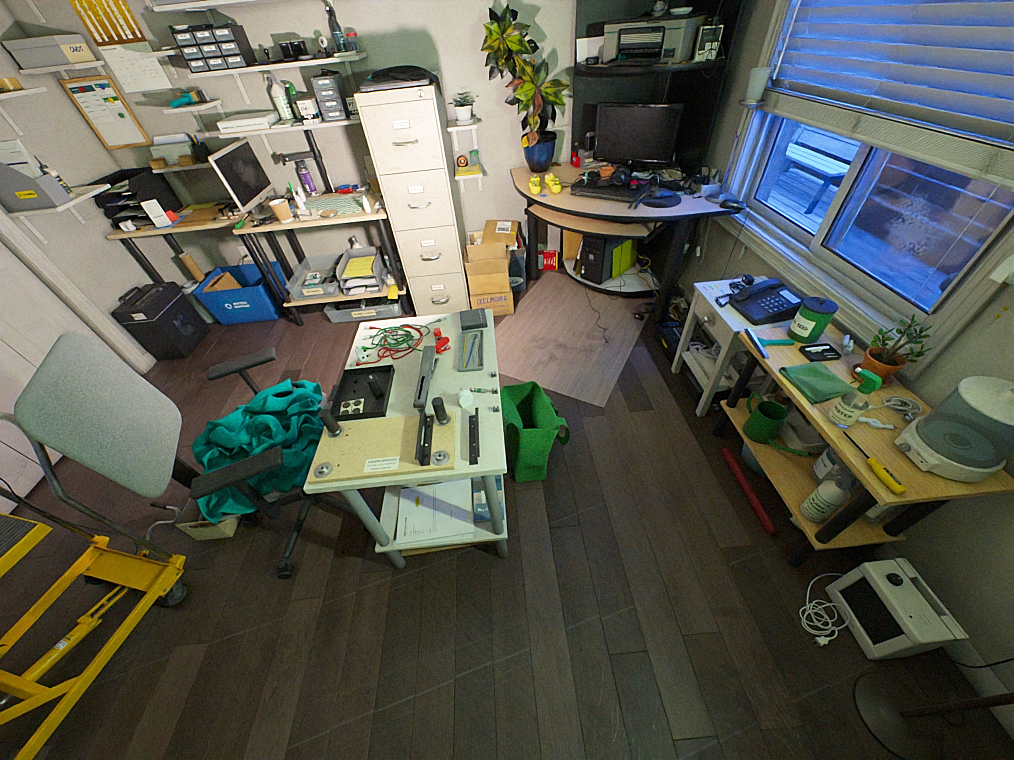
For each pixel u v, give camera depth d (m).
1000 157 0.940
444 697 1.200
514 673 1.229
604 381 2.138
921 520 1.227
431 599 1.406
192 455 1.992
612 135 2.239
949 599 1.169
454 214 2.207
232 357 2.583
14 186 1.821
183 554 1.606
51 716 1.123
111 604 1.400
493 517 1.244
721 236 2.131
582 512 1.601
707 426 1.865
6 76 1.947
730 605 1.317
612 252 2.586
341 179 2.655
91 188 2.105
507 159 2.643
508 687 1.205
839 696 1.128
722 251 2.136
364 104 1.820
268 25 2.097
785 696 1.138
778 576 1.370
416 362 1.305
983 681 1.091
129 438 1.080
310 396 1.496
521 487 1.707
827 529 1.201
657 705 1.146
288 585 1.482
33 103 2.055
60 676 1.321
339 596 1.438
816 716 1.101
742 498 1.589
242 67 2.032
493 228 2.791
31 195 1.852
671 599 1.345
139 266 2.576
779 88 1.684
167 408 1.291
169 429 1.252
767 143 1.835
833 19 1.363
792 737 1.074
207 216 2.451
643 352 2.291
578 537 1.528
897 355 1.152
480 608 1.372
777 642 1.233
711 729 1.099
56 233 2.101
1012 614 1.019
